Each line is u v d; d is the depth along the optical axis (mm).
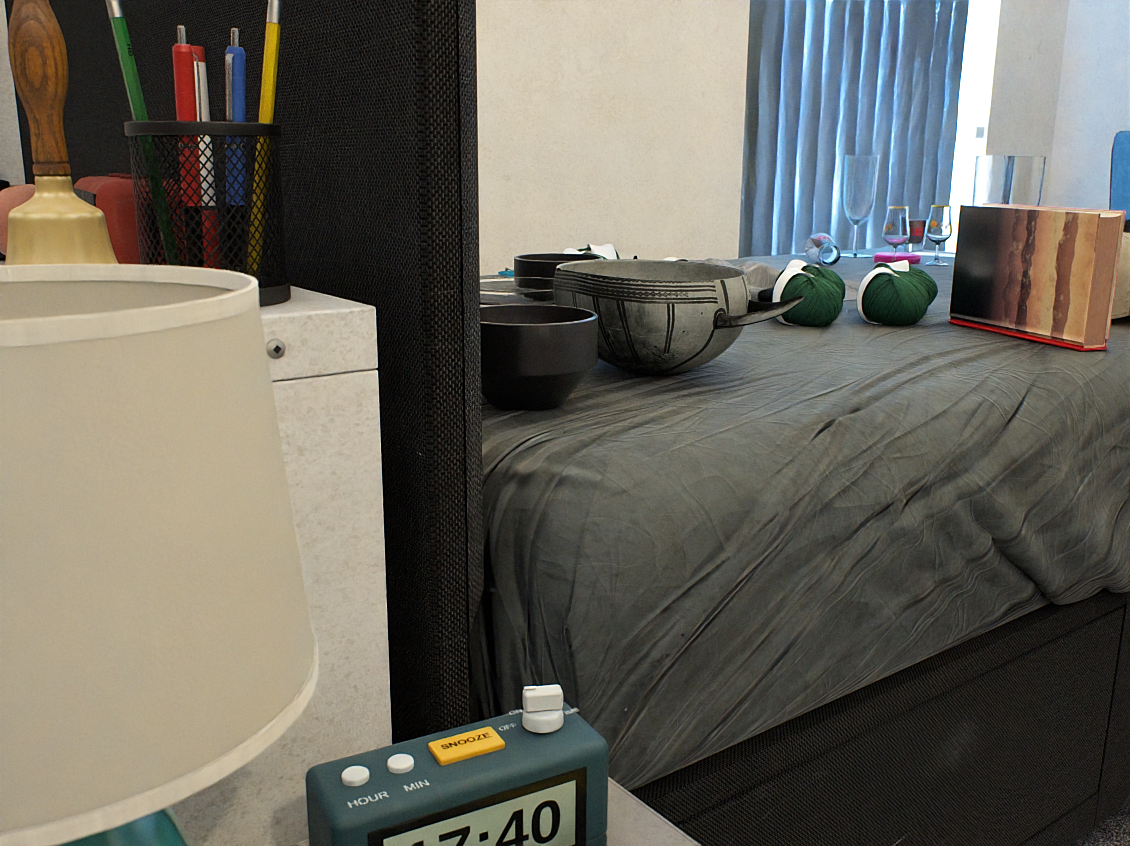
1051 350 1168
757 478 775
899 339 1233
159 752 292
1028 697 1123
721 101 2270
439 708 653
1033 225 1209
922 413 916
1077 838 1274
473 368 629
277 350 550
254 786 596
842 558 826
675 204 2250
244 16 743
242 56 543
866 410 889
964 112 2920
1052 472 986
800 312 1306
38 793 275
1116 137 2602
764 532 757
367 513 605
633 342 941
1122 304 1337
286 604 340
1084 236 1142
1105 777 1288
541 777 502
